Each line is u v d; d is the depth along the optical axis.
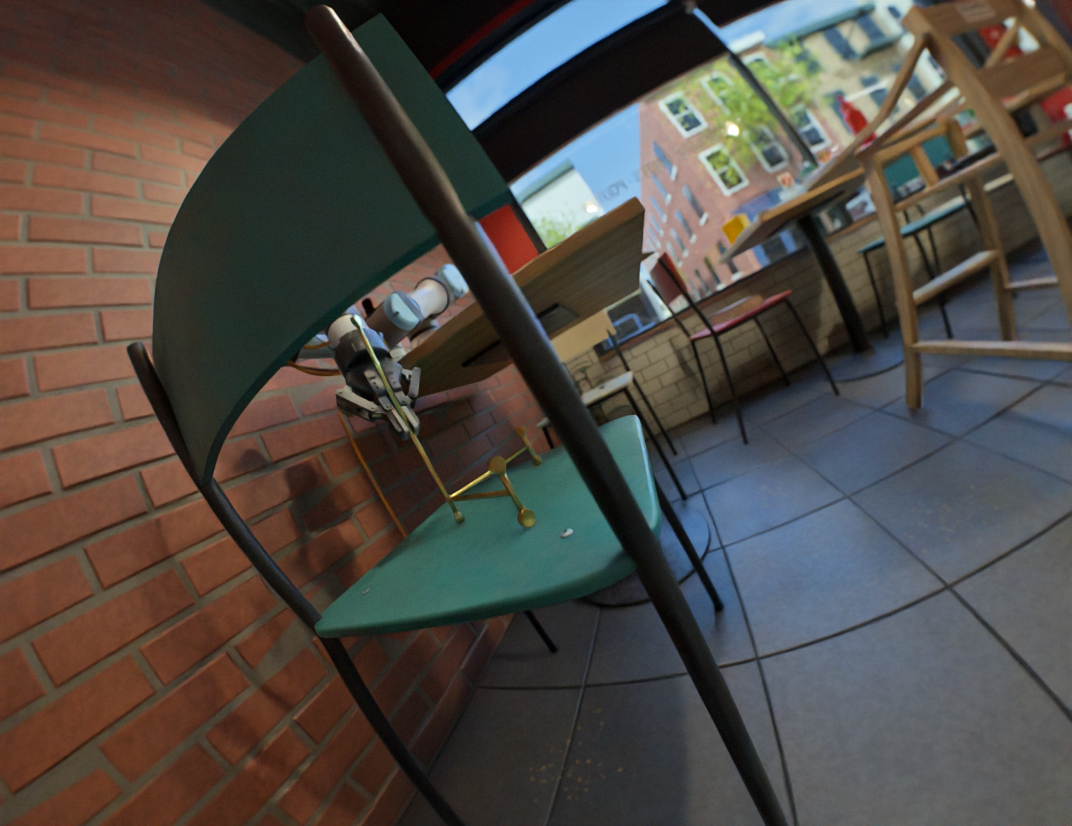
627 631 0.606
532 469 0.484
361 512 0.627
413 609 0.211
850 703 0.237
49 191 0.208
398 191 0.120
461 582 0.222
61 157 0.218
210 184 0.133
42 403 0.203
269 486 0.482
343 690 0.414
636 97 1.400
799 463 0.782
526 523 0.261
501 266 0.126
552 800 0.318
